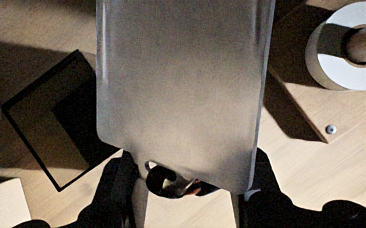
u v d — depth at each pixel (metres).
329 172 0.344
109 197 0.123
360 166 0.341
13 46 0.374
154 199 0.364
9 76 0.376
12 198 0.357
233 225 0.356
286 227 0.098
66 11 0.366
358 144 0.340
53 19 0.368
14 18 0.373
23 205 0.371
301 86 0.328
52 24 0.368
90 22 0.364
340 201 0.105
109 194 0.125
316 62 0.290
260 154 0.139
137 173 0.130
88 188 0.372
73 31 0.366
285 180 0.349
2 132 0.380
